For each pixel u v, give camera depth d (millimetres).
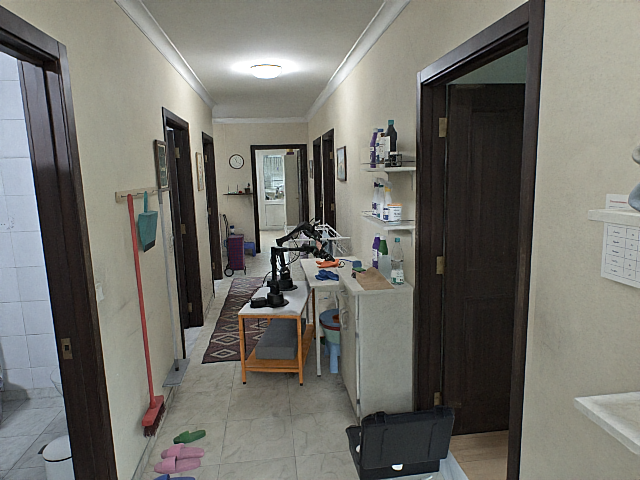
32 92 1599
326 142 6230
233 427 2723
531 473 1449
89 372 1795
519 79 2423
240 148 8139
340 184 4949
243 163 8150
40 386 3148
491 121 2284
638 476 1016
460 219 2345
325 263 3835
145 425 2269
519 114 2303
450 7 1891
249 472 2311
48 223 1680
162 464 2327
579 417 1205
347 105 4312
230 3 2556
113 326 2031
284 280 3743
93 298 1791
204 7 2606
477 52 1674
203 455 2452
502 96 2263
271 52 3635
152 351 2656
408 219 2599
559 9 1206
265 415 2847
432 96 2266
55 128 1628
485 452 2417
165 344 2979
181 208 4307
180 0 2490
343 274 2895
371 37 3169
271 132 8162
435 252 2412
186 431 2603
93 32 1960
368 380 2610
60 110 1620
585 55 1118
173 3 2531
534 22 1300
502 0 1485
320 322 3478
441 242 2407
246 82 4825
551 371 1318
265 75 4127
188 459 2388
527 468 1472
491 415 2570
